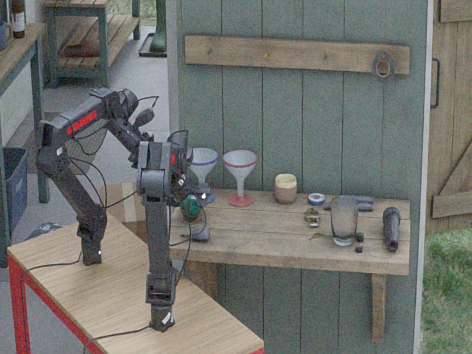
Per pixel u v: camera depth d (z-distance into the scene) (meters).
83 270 3.524
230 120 3.684
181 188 3.416
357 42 3.541
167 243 3.174
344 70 3.554
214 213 3.610
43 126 3.327
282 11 3.547
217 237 3.481
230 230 3.517
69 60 7.114
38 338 4.783
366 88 3.582
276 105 3.645
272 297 3.857
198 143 3.724
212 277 3.821
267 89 3.633
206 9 3.581
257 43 3.569
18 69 5.323
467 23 5.074
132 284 3.453
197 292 3.411
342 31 3.536
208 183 3.763
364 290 3.798
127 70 7.358
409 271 3.754
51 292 3.416
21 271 3.584
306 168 3.694
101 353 3.192
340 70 3.557
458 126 5.220
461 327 4.828
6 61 5.160
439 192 5.291
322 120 3.636
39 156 3.340
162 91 7.050
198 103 3.682
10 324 4.873
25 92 6.695
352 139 3.641
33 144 6.407
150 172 3.075
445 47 5.084
